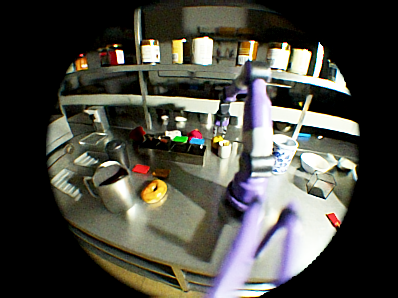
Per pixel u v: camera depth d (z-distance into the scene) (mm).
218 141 752
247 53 598
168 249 351
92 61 3968
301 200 502
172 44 660
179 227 408
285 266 93
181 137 668
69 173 564
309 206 476
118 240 357
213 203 488
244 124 334
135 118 1175
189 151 695
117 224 398
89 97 948
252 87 316
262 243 223
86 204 443
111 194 380
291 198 511
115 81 5240
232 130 1033
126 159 591
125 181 404
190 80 3171
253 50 592
